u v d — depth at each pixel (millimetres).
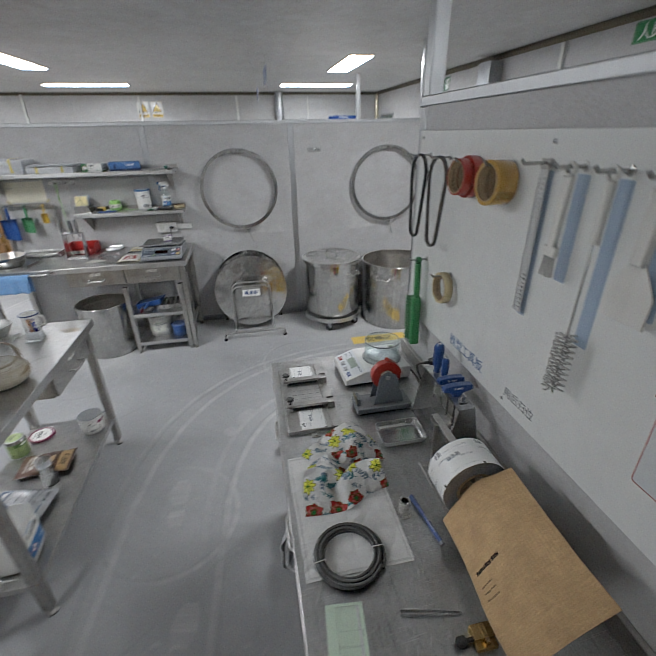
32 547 1545
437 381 1154
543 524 726
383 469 1117
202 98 7442
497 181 861
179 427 2580
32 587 1489
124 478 2205
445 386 1111
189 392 2928
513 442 1015
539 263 836
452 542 916
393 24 2931
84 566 1757
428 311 1414
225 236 3735
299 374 1536
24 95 6911
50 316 3736
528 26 3063
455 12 2659
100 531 1912
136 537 1880
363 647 732
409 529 947
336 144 3580
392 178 3809
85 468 2008
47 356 1785
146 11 2511
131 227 3542
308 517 981
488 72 4184
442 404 1376
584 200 708
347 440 1177
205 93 7411
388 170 3769
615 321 671
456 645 733
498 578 733
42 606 1542
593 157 680
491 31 3199
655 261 593
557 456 843
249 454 2353
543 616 664
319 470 1053
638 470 657
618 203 643
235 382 3035
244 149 3403
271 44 3518
